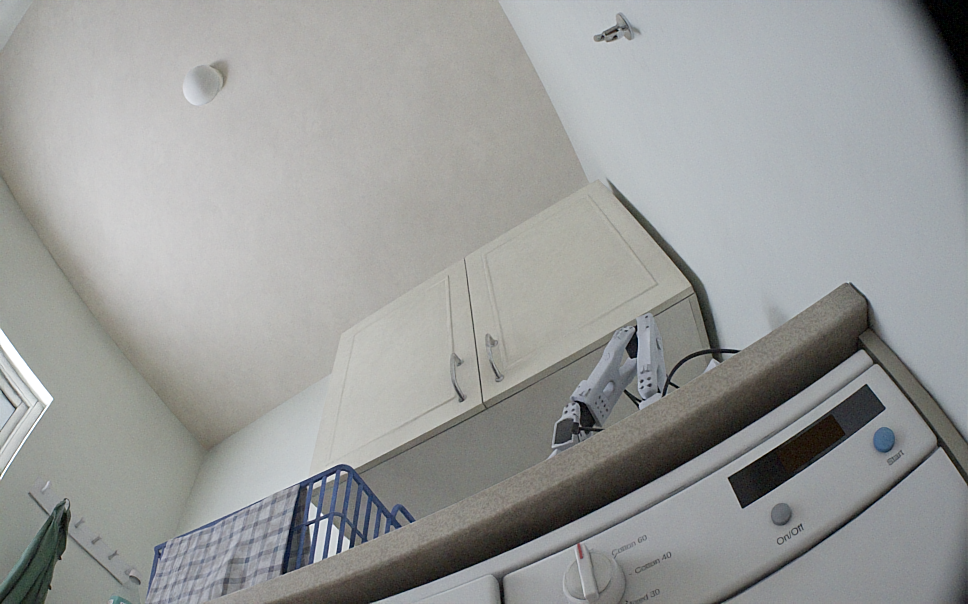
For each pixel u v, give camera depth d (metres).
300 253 2.169
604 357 0.689
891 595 0.211
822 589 0.252
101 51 1.649
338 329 2.355
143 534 2.067
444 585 0.453
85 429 1.990
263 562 0.710
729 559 0.313
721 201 0.661
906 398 0.283
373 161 1.982
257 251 2.157
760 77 0.379
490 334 1.280
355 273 2.221
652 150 0.895
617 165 1.296
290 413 2.422
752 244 0.611
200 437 2.677
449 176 2.018
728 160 0.563
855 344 0.371
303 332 2.360
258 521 0.797
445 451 1.174
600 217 1.378
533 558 0.423
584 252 1.294
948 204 0.191
